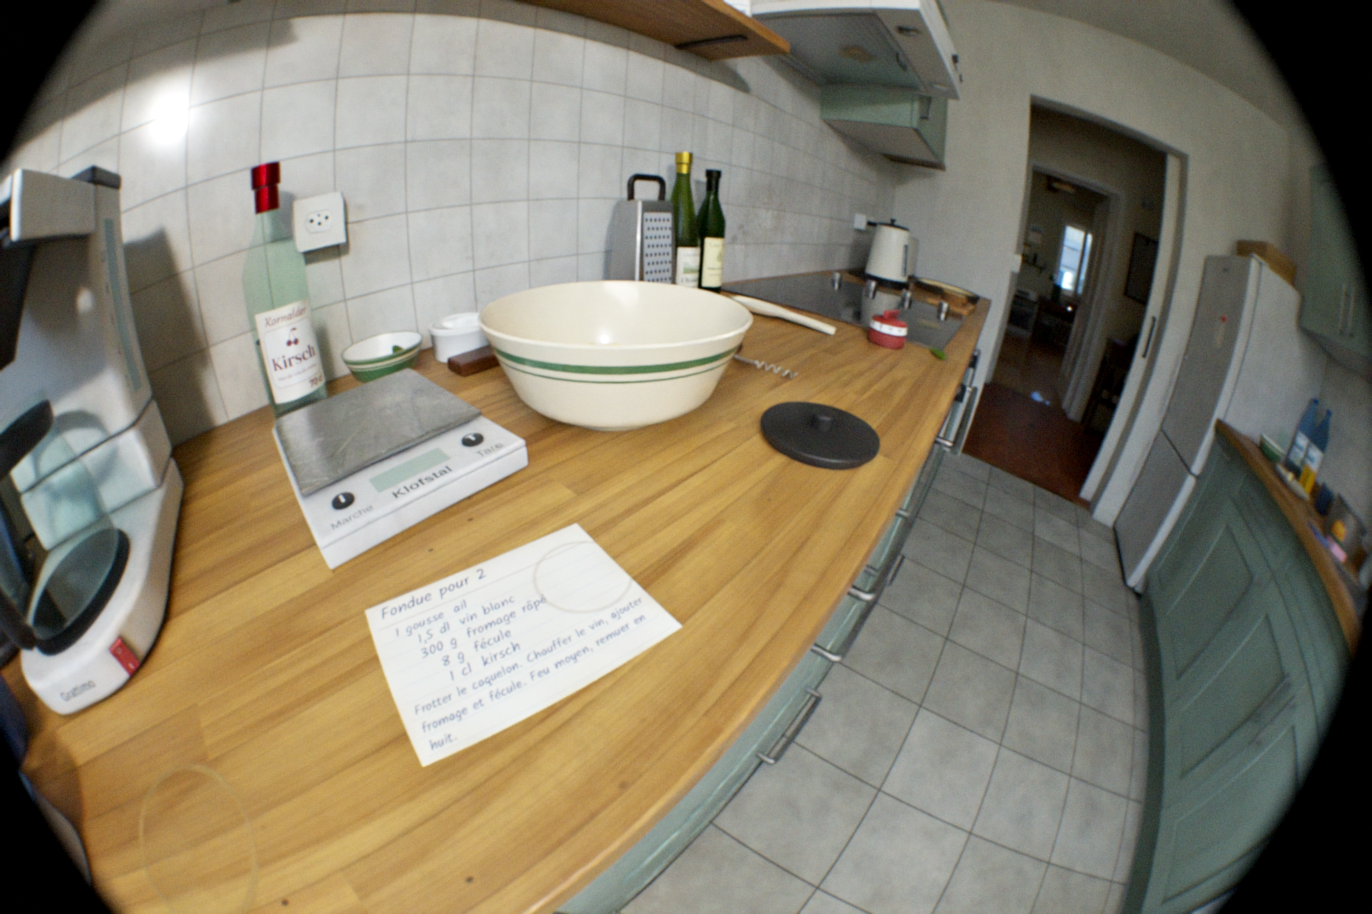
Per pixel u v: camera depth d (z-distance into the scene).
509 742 0.164
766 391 0.506
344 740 0.145
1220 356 0.775
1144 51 0.589
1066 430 2.718
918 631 1.251
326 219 0.390
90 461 0.145
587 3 0.461
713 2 0.467
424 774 0.142
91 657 0.079
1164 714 0.633
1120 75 0.792
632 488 0.336
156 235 0.232
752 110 0.913
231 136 0.257
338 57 0.306
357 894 0.084
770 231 1.173
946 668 1.113
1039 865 0.491
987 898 0.473
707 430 0.419
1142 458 1.452
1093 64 0.874
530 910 0.100
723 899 0.611
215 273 0.318
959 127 1.573
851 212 1.567
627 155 0.722
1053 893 0.397
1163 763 0.496
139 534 0.166
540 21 0.471
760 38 0.583
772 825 0.766
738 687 0.198
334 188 0.398
